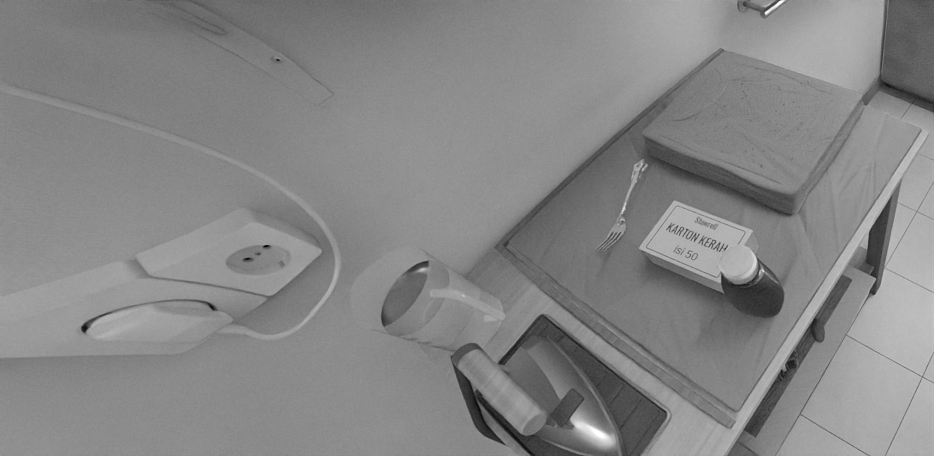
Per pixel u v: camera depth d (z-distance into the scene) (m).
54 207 0.242
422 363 0.540
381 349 0.471
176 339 0.269
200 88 0.258
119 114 0.241
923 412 1.229
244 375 0.337
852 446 1.168
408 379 0.523
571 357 0.497
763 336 0.530
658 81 0.774
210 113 0.265
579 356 0.505
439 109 0.444
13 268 0.243
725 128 0.659
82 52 0.228
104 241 0.256
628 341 0.526
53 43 0.223
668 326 0.529
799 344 1.077
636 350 0.518
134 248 0.265
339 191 0.368
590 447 0.413
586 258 0.575
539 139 0.599
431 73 0.418
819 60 1.336
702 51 0.845
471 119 0.489
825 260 0.594
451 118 0.463
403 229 0.455
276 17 0.274
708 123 0.667
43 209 0.240
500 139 0.540
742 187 0.627
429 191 0.472
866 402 1.238
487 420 0.455
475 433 0.682
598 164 0.670
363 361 0.450
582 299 0.542
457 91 0.456
